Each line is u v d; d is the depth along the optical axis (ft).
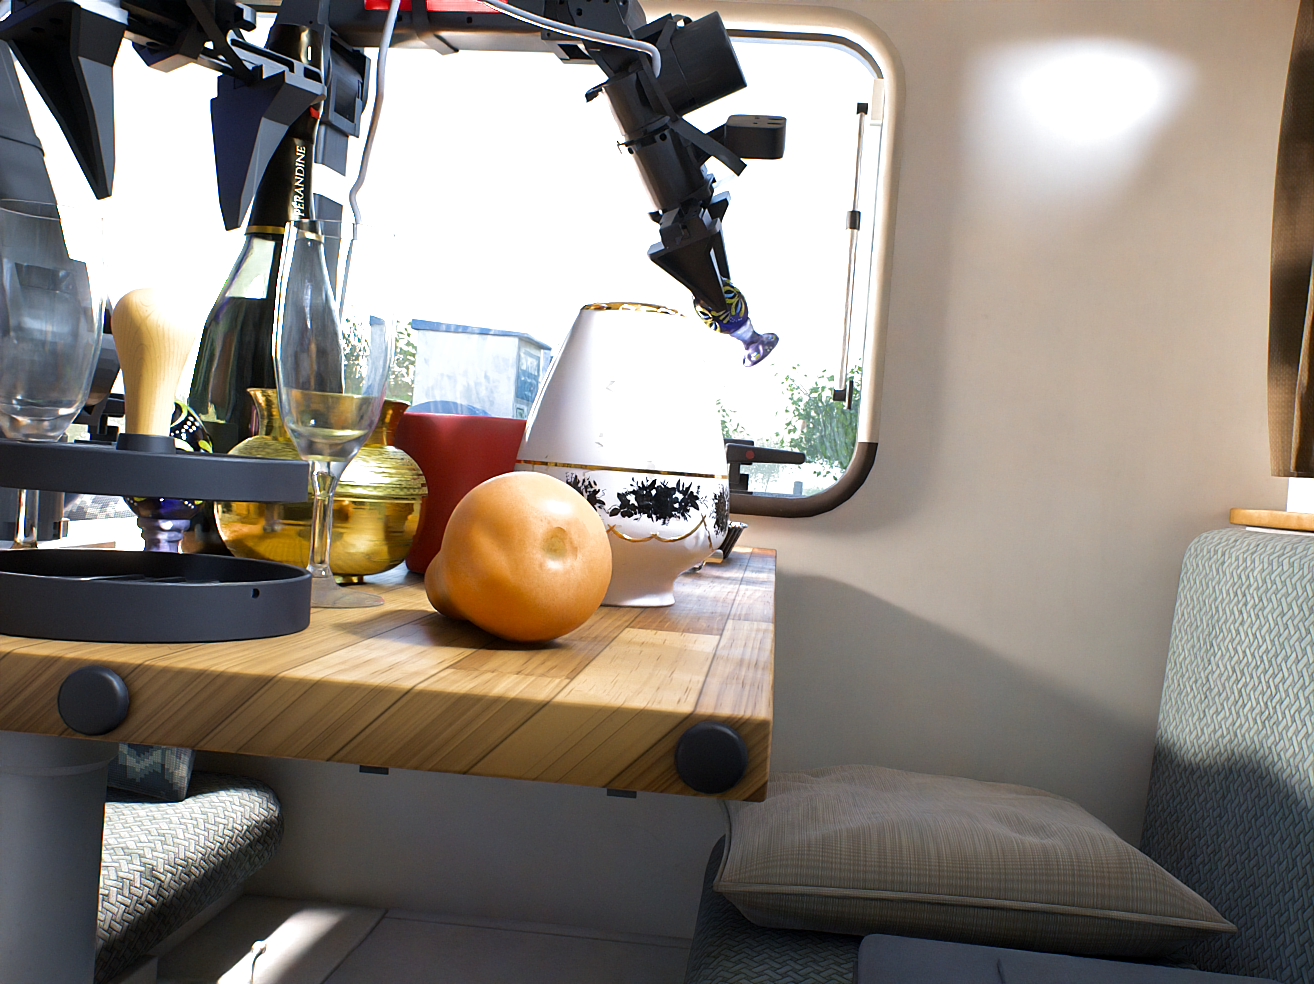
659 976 4.129
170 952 4.028
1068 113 4.371
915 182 4.412
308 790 4.599
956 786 3.904
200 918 4.269
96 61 1.867
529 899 4.545
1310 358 2.635
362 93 3.645
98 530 3.022
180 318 1.621
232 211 2.099
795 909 3.152
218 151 2.153
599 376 2.184
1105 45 4.359
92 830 1.616
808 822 3.289
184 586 1.480
